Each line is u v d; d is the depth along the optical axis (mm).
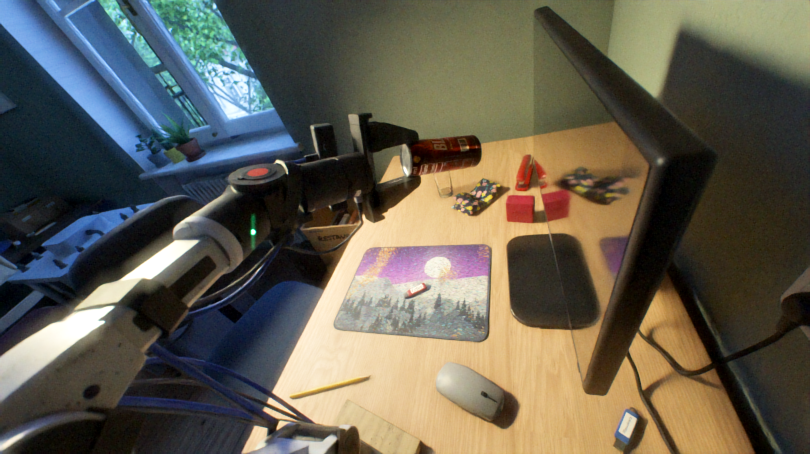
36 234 1871
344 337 635
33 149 1914
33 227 1934
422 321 609
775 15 324
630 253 185
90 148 1772
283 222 316
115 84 1612
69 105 1556
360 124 355
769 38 334
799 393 318
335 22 1000
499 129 1134
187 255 216
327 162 347
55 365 139
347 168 353
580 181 288
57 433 125
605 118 207
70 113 1597
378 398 520
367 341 612
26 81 1503
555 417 429
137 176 1863
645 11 633
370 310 667
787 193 323
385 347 591
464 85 1051
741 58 378
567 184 349
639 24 666
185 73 1468
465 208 839
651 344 459
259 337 1014
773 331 350
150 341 185
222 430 1318
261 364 926
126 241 808
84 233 1188
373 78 1105
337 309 700
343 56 1073
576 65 273
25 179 2143
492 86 1032
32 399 131
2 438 117
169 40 1371
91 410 147
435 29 950
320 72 1133
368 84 1125
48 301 2226
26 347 155
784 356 335
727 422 374
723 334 439
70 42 1507
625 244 188
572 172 319
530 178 863
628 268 192
